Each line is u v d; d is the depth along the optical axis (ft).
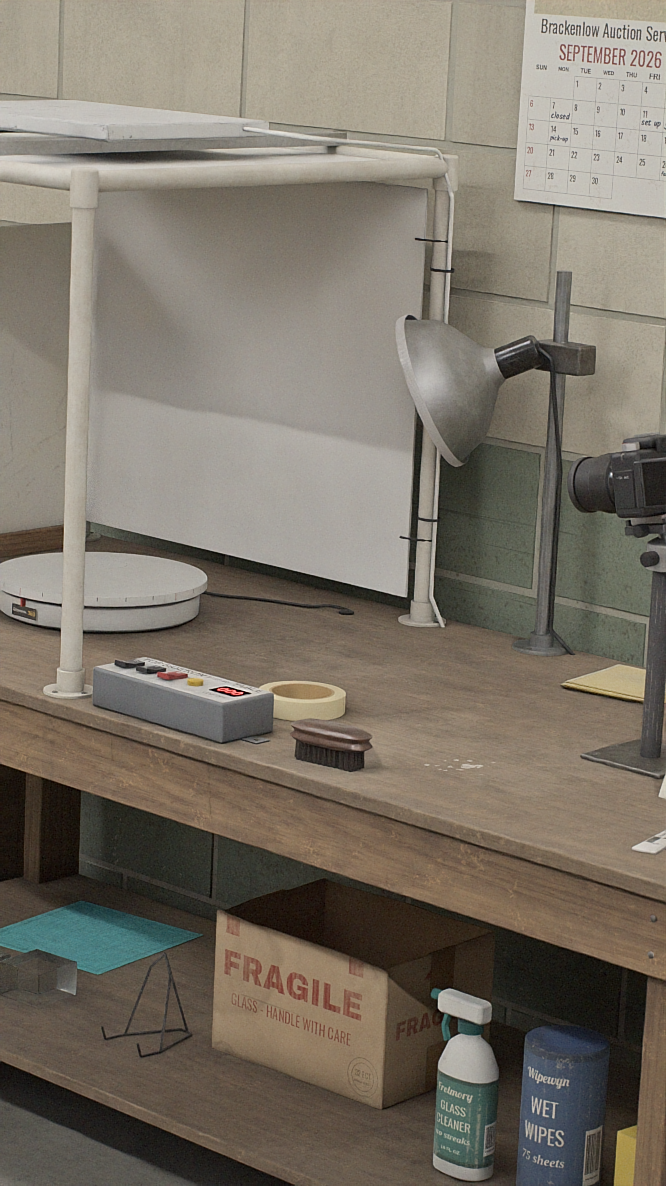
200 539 15.141
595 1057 12.163
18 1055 13.644
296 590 14.839
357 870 11.553
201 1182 14.056
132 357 15.309
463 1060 12.413
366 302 14.190
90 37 15.735
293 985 13.446
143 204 15.118
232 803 11.971
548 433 13.639
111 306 15.367
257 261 14.634
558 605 14.091
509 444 14.179
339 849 11.604
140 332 15.247
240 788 11.930
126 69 15.586
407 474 14.150
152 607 13.790
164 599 13.775
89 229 12.271
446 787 11.565
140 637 13.728
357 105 14.546
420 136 14.305
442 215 13.852
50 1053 13.684
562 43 13.637
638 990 14.055
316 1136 12.890
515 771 11.829
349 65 14.548
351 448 14.370
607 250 13.641
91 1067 13.541
